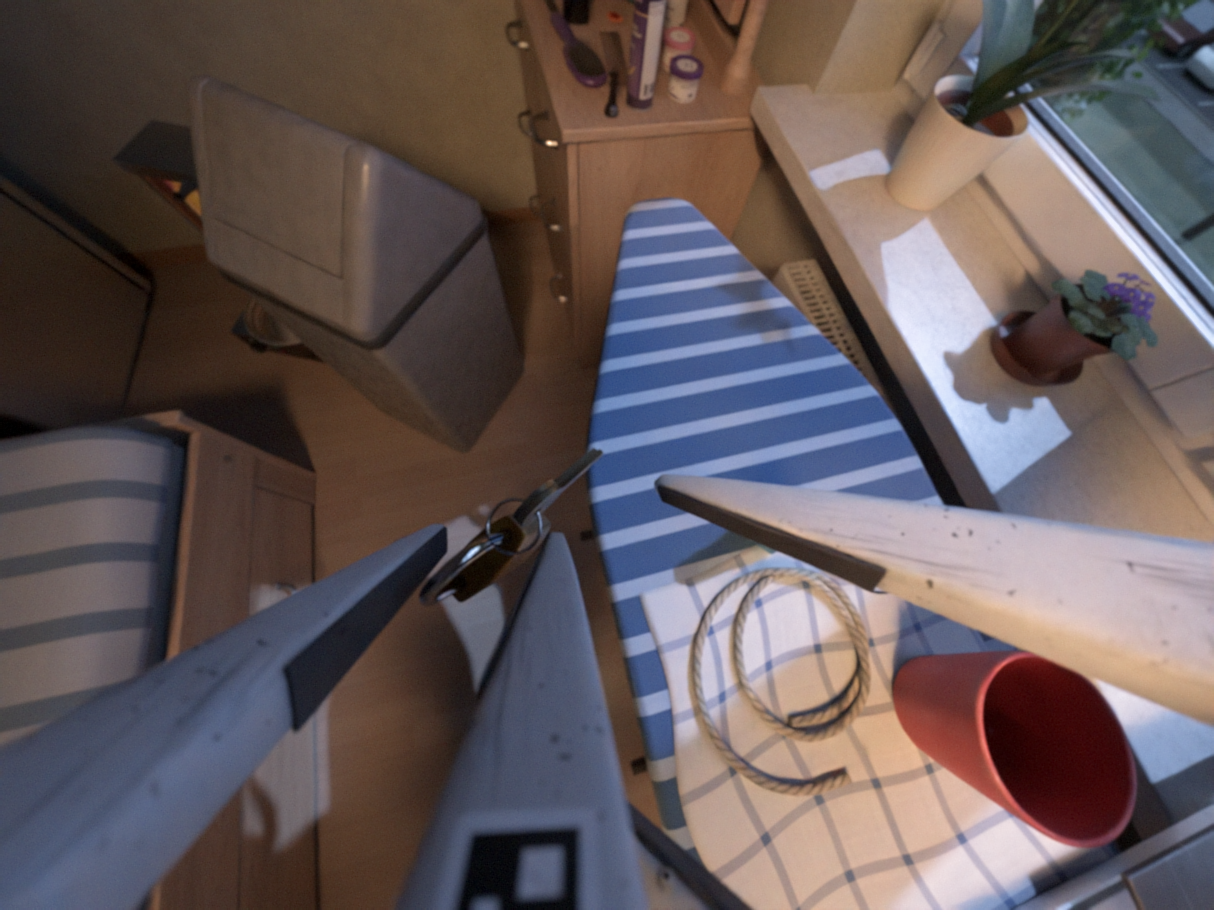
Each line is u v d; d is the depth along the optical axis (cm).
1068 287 43.8
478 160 138.7
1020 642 8.2
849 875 29.0
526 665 6.8
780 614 35.1
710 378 43.1
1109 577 7.5
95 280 117.3
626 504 37.4
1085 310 42.7
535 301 151.0
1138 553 7.6
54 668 56.2
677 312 45.8
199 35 94.9
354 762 97.6
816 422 42.3
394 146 128.1
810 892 28.5
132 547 66.4
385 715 101.6
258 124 56.5
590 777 5.0
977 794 31.5
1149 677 6.9
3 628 56.9
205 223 66.1
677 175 81.3
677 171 80.5
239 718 5.7
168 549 75.6
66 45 90.5
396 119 121.5
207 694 5.7
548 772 5.0
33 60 91.1
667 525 37.1
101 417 114.3
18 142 103.3
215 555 81.0
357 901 88.8
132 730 5.1
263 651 6.7
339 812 94.0
